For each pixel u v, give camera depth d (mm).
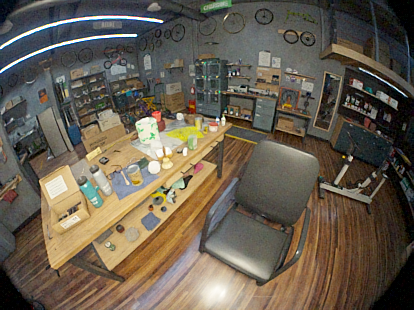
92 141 1999
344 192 1303
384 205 782
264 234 806
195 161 1200
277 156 812
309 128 2953
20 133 1932
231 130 3387
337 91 2071
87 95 4207
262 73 3067
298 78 2550
